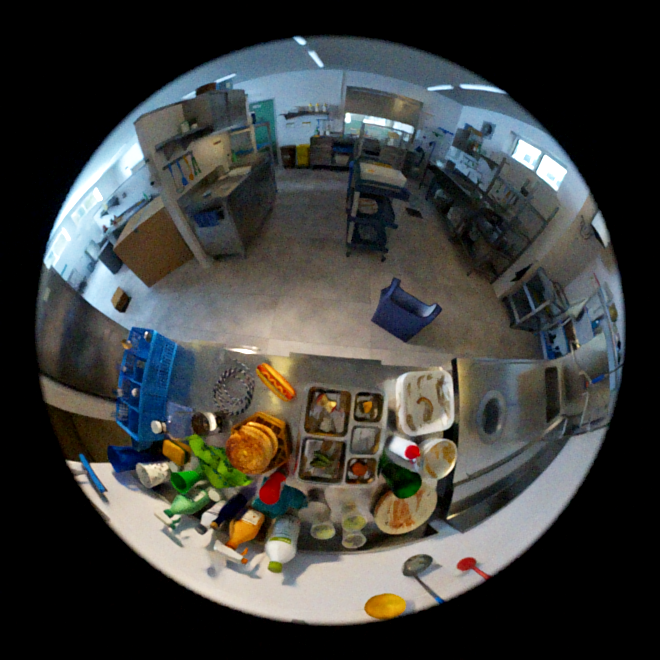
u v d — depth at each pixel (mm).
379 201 1657
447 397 498
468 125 1036
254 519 320
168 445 397
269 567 128
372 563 196
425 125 1820
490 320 1779
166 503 241
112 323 856
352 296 1757
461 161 1966
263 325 1592
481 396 581
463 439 502
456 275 2014
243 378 568
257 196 1647
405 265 1982
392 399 567
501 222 1567
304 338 1566
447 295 1859
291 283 1783
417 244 2176
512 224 1056
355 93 1371
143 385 381
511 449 459
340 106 1778
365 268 1913
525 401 558
